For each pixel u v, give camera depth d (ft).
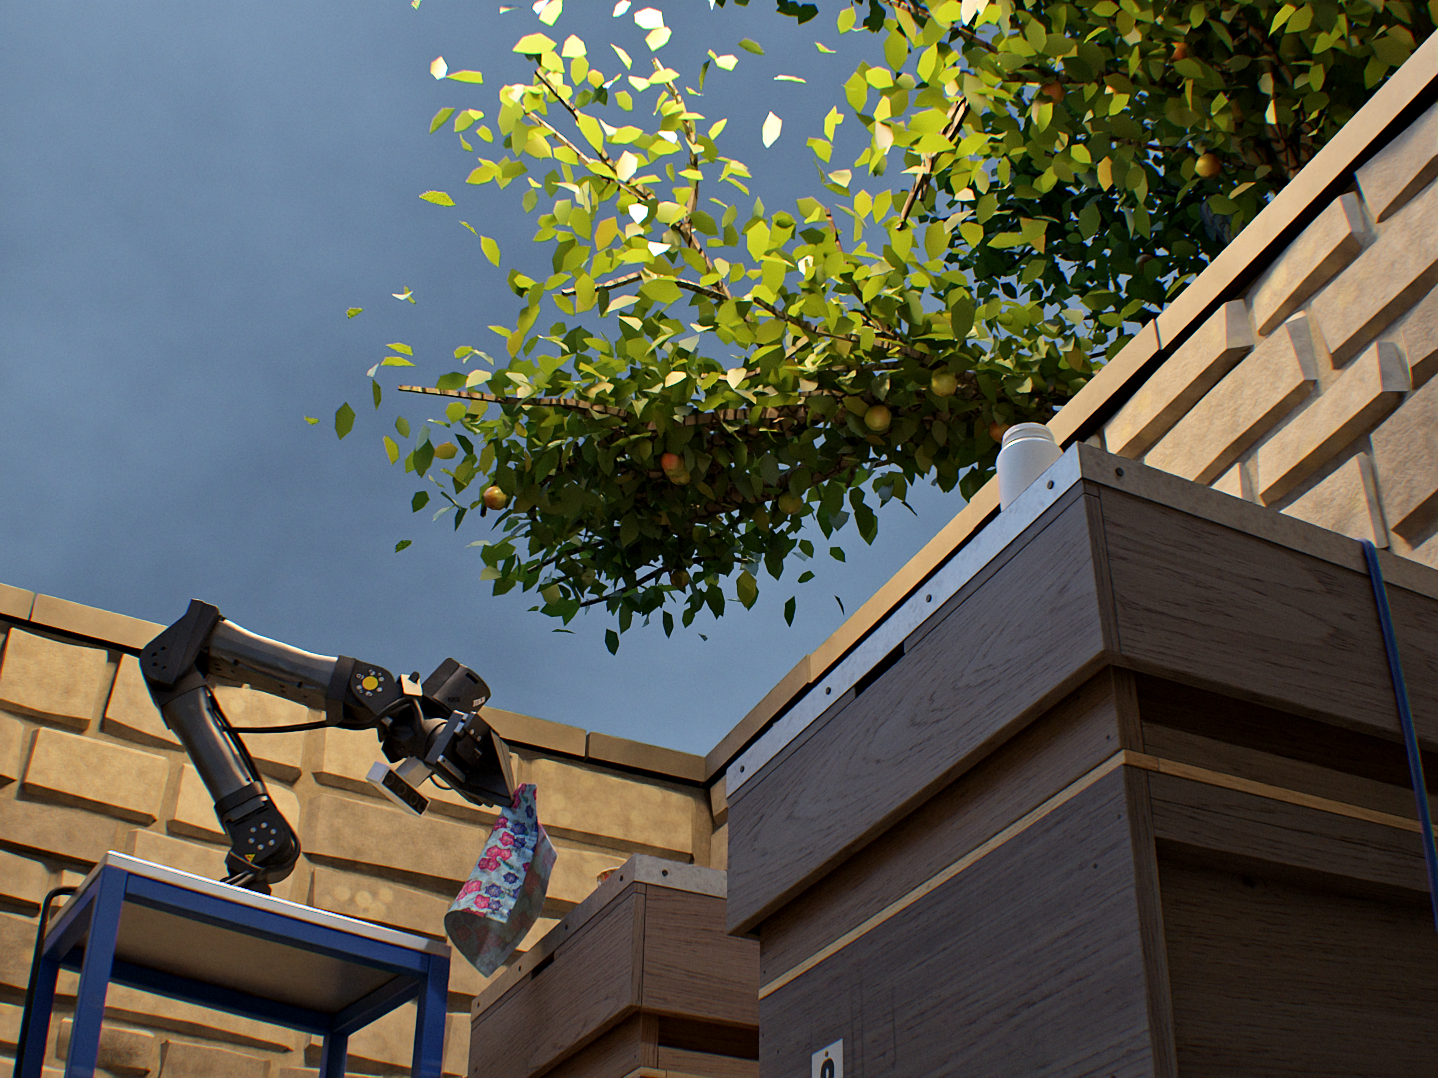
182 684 6.264
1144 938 2.820
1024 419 10.807
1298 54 9.194
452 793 10.219
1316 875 3.121
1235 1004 2.937
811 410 10.764
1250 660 3.220
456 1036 9.392
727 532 12.202
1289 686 3.233
